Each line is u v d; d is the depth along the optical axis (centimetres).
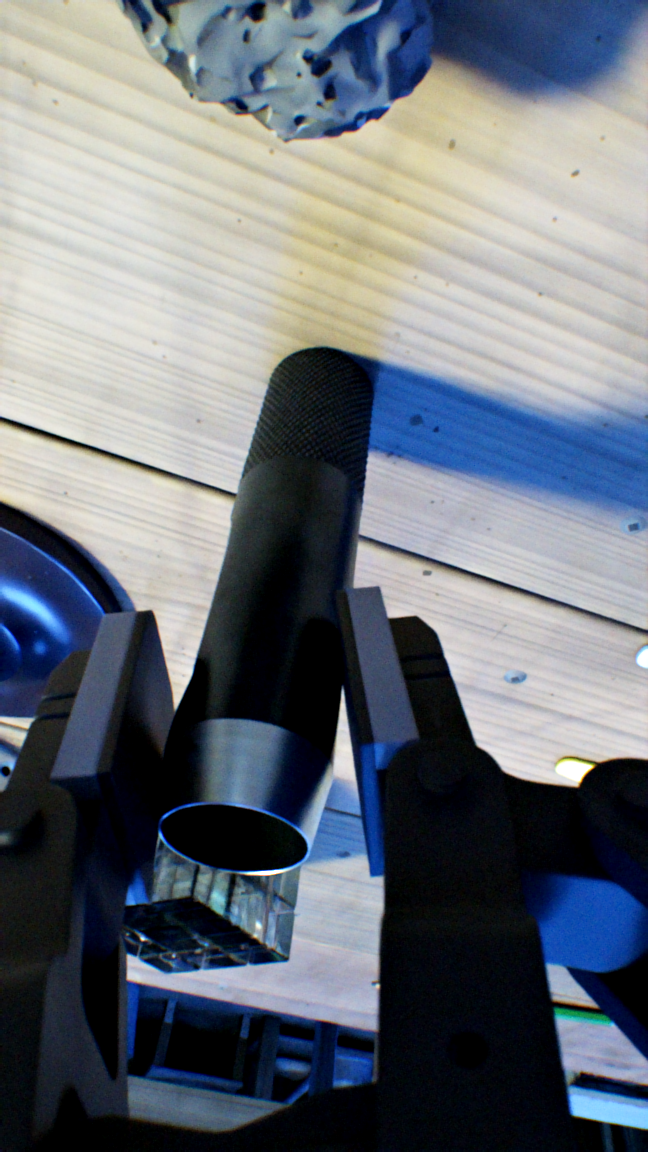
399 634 11.1
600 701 25.5
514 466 19.1
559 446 18.6
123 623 11.1
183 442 19.5
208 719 10.4
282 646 11.2
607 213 14.7
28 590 22.8
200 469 20.1
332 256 15.8
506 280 15.8
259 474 14.3
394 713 9.0
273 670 10.9
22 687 26.4
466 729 9.2
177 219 15.5
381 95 9.1
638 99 13.3
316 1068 174.5
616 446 18.4
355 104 9.1
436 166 14.4
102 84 13.9
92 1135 5.4
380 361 17.4
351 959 45.2
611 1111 169.1
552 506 19.9
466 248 15.4
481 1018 5.2
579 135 13.8
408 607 23.1
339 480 14.3
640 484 19.1
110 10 13.1
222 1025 354.2
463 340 16.8
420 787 7.8
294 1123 5.4
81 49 13.5
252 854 11.2
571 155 14.0
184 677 26.6
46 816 7.8
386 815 7.5
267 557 12.5
